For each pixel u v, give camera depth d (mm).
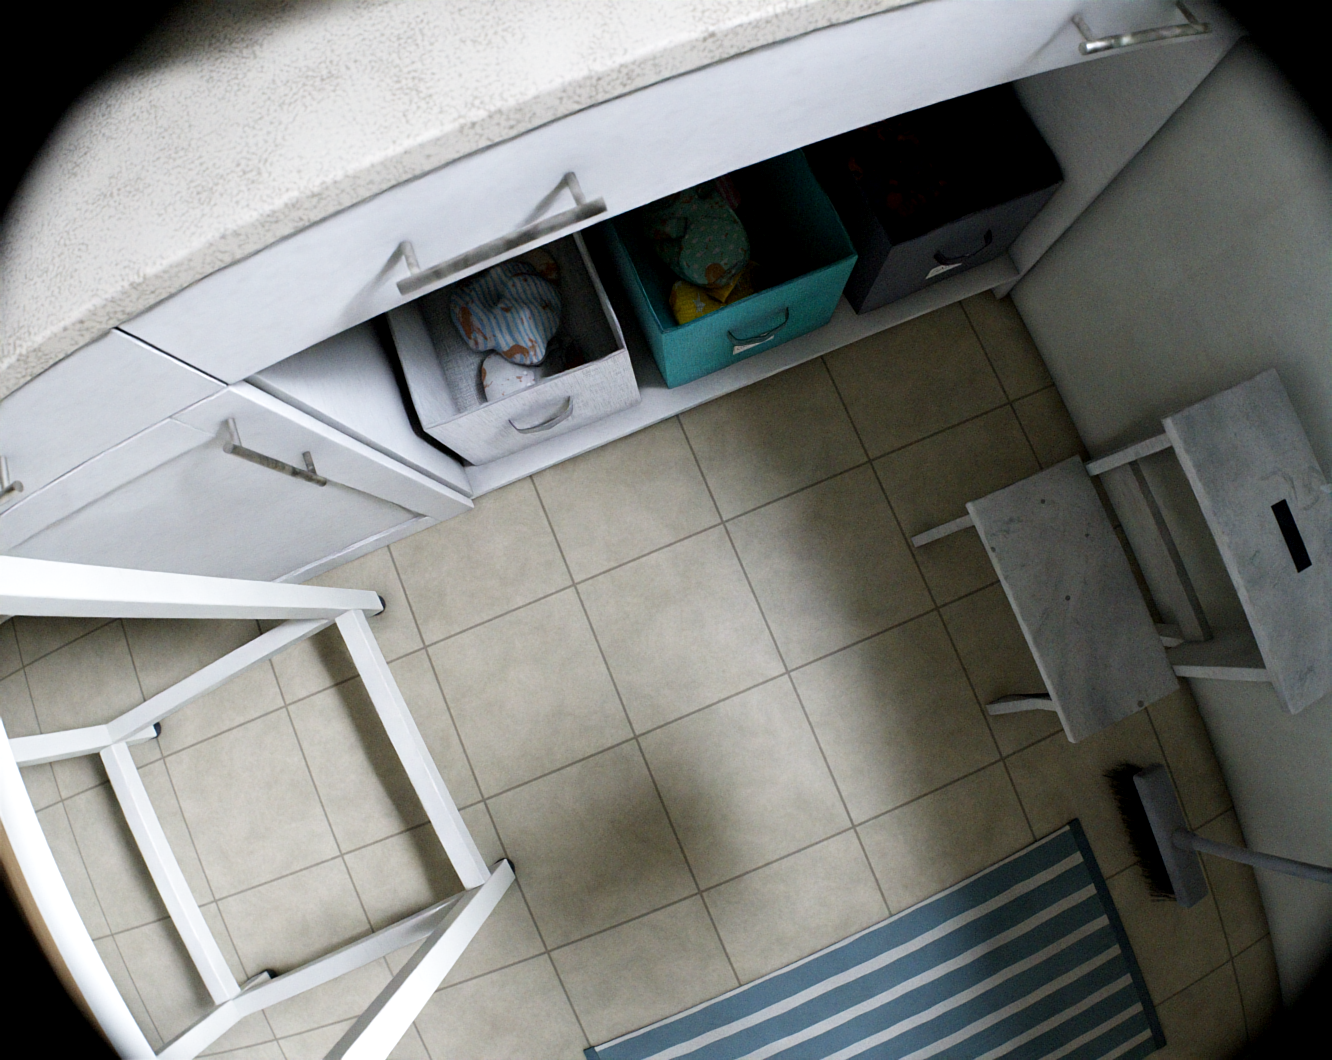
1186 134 755
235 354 488
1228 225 760
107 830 1202
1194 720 1198
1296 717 950
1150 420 1055
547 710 1219
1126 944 1151
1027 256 1140
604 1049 1148
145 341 430
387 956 1174
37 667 1238
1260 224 713
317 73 375
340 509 917
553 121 406
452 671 1228
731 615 1232
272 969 1172
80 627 1246
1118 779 1165
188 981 1169
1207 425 750
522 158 427
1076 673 967
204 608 756
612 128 433
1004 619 1224
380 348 953
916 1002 1149
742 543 1246
